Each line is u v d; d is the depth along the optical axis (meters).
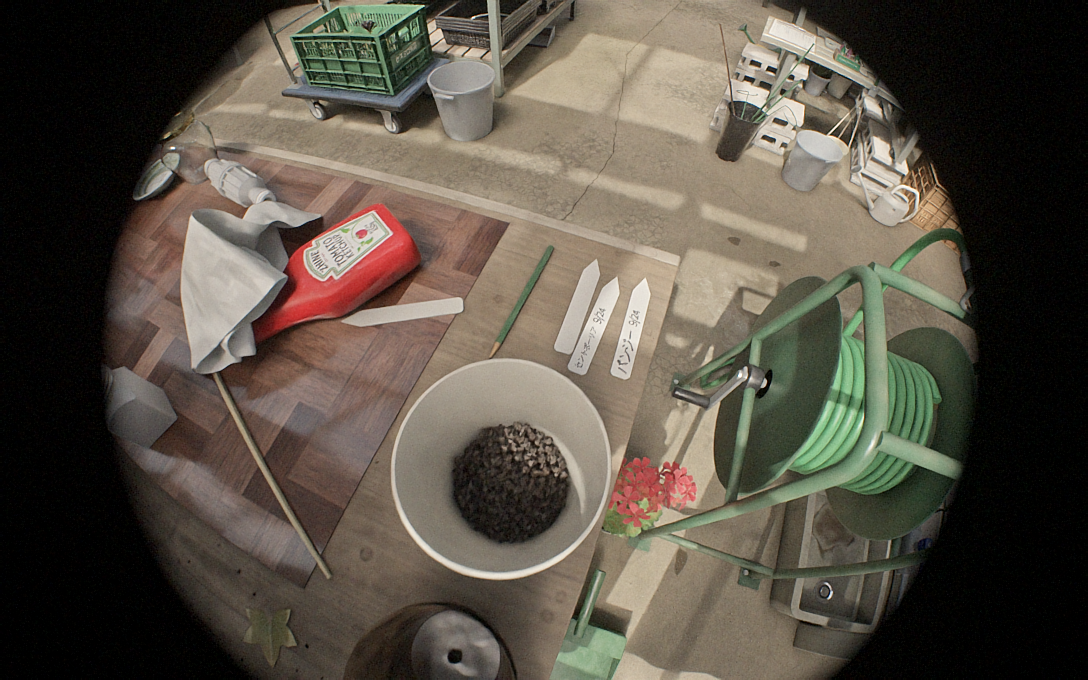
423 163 1.664
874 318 0.368
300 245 0.408
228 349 0.304
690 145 1.758
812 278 0.604
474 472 0.287
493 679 0.227
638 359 0.351
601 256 0.406
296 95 1.659
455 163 1.664
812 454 0.563
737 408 0.747
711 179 1.648
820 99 2.067
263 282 0.303
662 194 1.592
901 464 0.518
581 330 0.365
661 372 1.220
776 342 0.670
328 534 0.278
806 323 0.579
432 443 0.247
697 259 1.433
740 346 0.762
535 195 1.574
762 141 1.765
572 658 0.867
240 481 0.293
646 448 1.110
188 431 0.310
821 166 1.491
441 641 0.237
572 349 0.354
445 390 0.232
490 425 0.301
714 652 0.870
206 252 0.286
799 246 1.481
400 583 0.266
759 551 0.981
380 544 0.278
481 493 0.275
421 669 0.229
